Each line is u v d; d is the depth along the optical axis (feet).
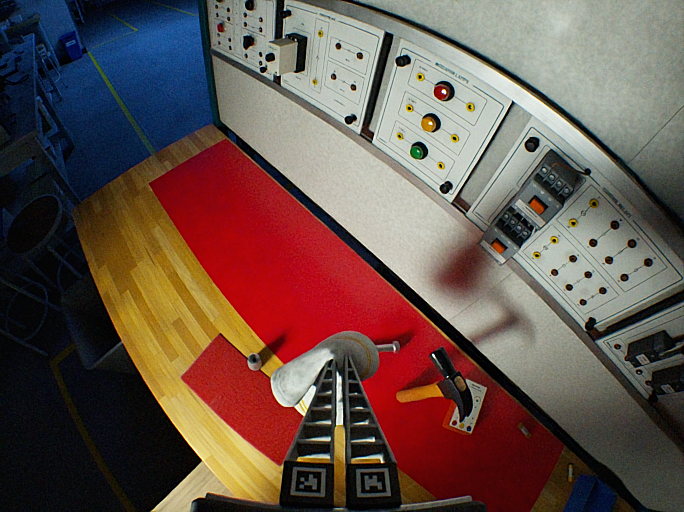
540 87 0.873
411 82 1.198
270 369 1.968
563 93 0.816
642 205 0.706
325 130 2.001
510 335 1.808
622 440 1.341
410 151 1.399
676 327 0.752
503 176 1.151
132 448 3.303
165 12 13.998
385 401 1.953
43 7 7.068
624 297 0.926
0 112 2.430
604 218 0.866
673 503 1.114
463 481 1.650
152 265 2.211
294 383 0.635
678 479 1.023
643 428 1.155
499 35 0.855
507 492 1.595
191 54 9.958
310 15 1.293
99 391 3.633
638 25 0.482
